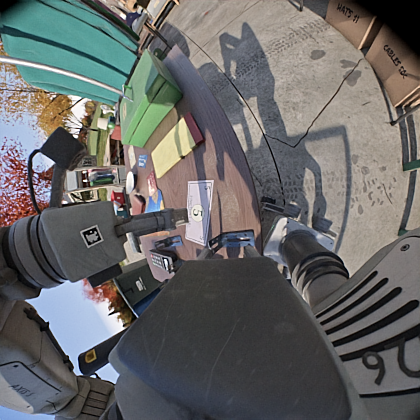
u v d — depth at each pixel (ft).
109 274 0.245
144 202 1.147
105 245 0.186
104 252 0.185
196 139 0.464
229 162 0.442
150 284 4.881
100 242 0.176
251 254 0.307
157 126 0.621
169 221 0.308
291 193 1.488
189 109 0.381
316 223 0.830
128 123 0.498
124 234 0.244
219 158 0.466
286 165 1.304
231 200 0.532
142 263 5.205
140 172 1.069
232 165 0.440
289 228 1.023
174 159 0.643
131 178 1.237
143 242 1.624
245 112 1.153
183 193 0.748
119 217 0.220
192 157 0.572
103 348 0.207
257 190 2.036
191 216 0.772
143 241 1.610
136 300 4.139
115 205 4.287
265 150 1.448
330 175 0.707
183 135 0.501
